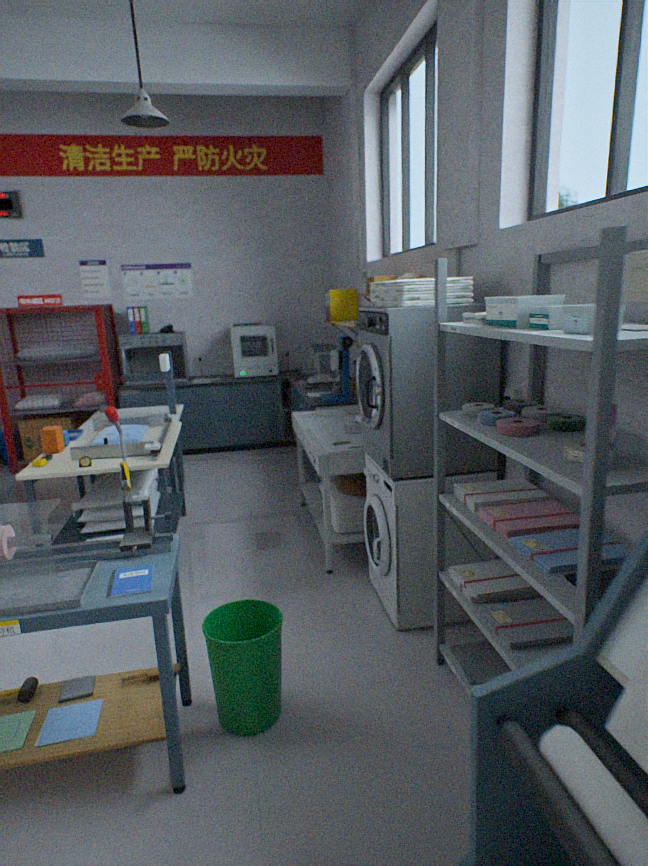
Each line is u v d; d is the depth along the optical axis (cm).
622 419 211.4
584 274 226.4
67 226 665.5
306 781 222.0
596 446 146.4
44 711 234.7
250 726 244.0
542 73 272.0
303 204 702.6
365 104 517.3
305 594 357.5
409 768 225.8
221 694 242.8
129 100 647.7
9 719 230.6
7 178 645.3
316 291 728.7
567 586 179.6
